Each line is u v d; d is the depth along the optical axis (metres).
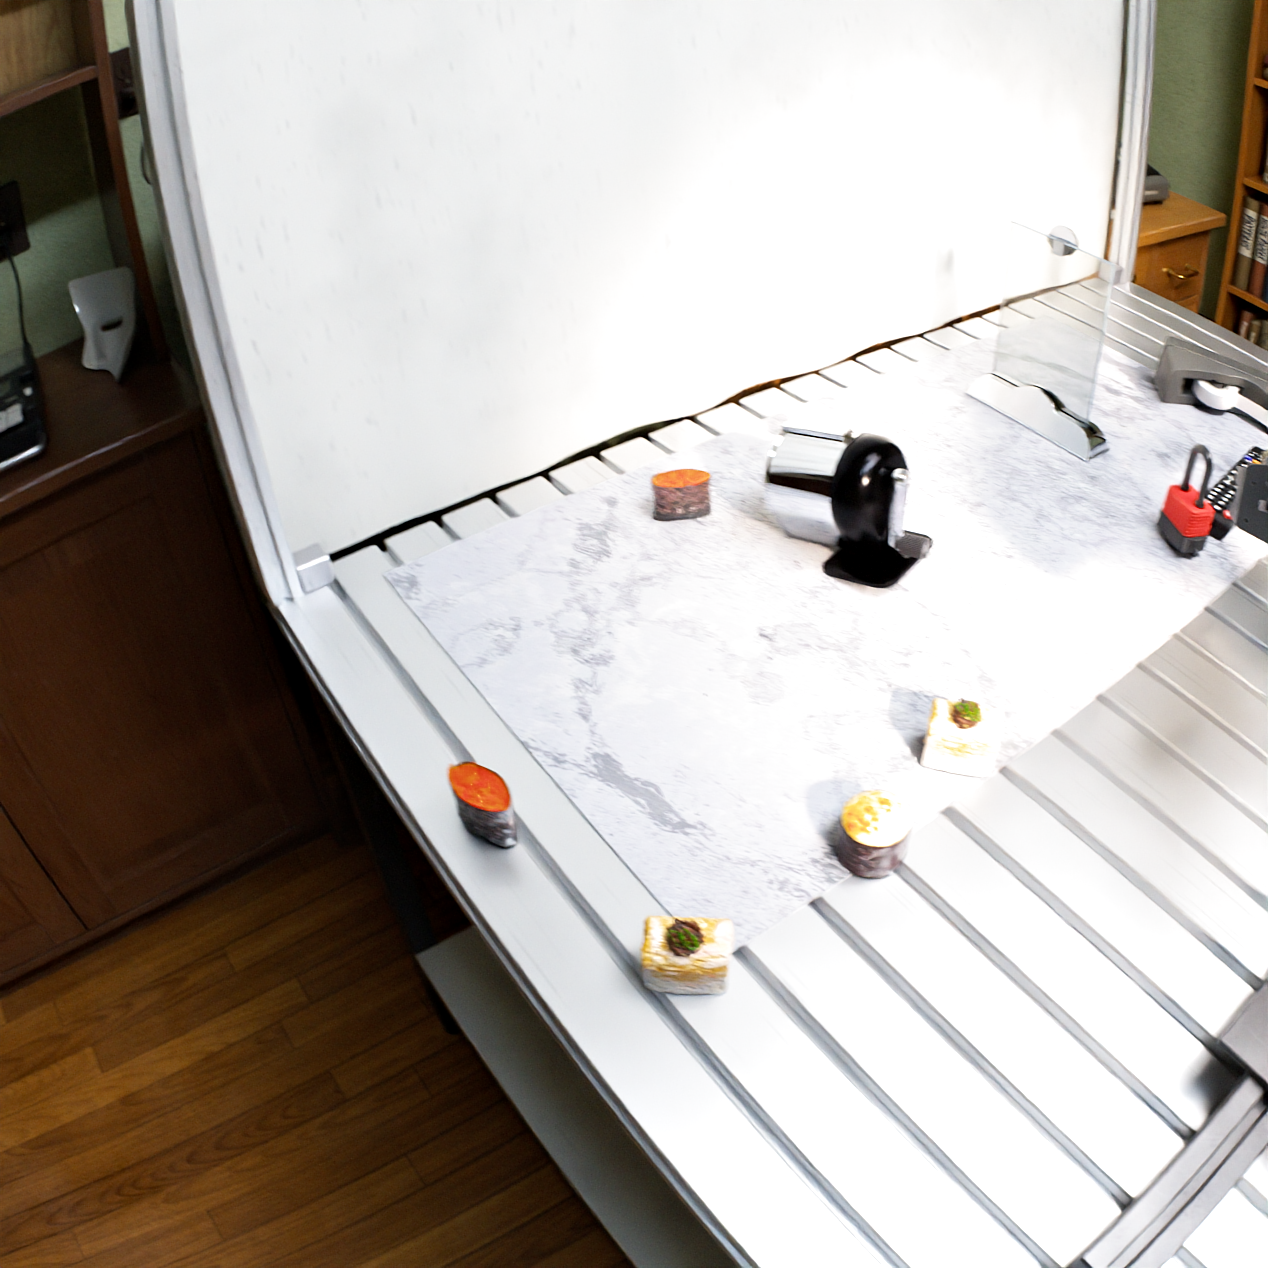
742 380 1.065
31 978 1.381
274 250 0.707
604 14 0.736
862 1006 0.544
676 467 0.958
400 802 0.682
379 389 0.833
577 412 0.966
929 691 0.723
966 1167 0.463
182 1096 1.258
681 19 0.766
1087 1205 0.433
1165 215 1.611
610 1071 0.524
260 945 1.460
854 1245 0.438
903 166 1.015
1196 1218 0.379
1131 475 0.924
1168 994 0.523
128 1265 1.039
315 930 1.481
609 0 0.730
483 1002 1.138
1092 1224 0.424
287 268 0.722
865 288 1.086
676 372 0.998
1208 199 2.390
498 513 0.920
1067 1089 0.489
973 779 0.659
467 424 0.898
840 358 1.116
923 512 0.887
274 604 0.834
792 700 0.724
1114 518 0.871
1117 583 0.802
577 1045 0.538
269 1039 1.337
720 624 0.789
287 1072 1.297
